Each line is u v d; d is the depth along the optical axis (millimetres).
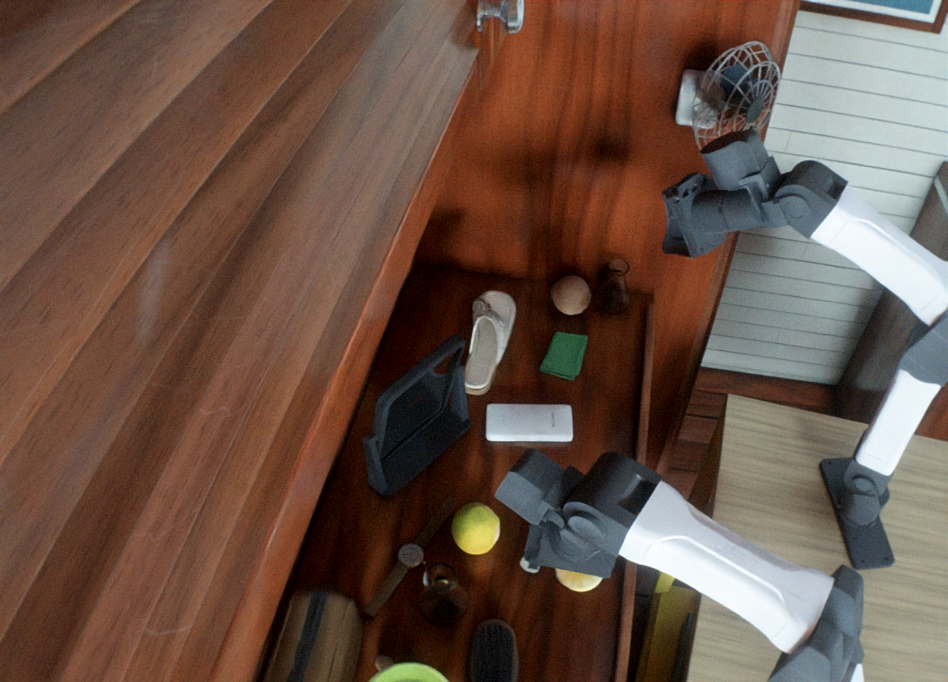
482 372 1332
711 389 2454
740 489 1166
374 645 1011
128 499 174
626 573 1056
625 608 1017
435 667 990
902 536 1098
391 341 1408
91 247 152
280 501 270
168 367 194
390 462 1209
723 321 2357
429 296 1491
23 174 128
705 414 2383
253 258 230
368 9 297
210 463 213
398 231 378
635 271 1459
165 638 199
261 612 260
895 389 918
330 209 289
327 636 902
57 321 142
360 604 1053
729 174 879
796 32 1653
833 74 1705
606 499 662
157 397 188
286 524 275
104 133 146
